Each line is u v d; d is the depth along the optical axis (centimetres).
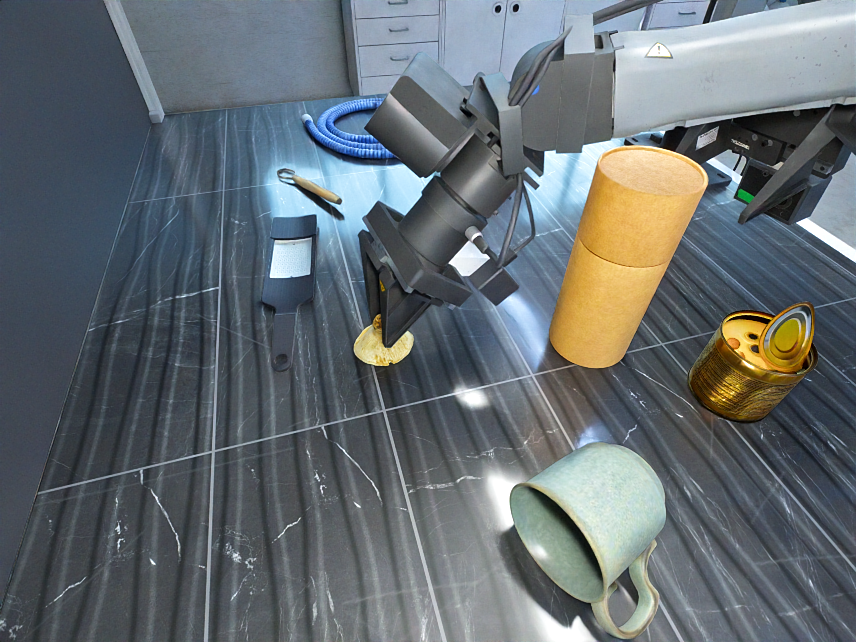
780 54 26.3
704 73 27.6
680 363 48.0
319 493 38.0
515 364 47.8
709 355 42.6
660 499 31.2
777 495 38.2
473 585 33.3
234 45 291.4
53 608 32.1
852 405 44.5
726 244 62.8
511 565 34.3
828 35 25.4
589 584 31.3
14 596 32.6
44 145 49.5
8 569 33.4
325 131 83.5
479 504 37.5
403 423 42.7
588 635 31.3
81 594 32.7
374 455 40.4
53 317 44.9
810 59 26.2
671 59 27.6
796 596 33.0
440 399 44.6
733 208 69.2
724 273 58.4
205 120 90.0
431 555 34.7
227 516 36.6
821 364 48.1
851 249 62.7
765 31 26.3
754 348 41.0
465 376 46.6
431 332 50.8
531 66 29.4
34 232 44.6
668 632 31.4
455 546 35.2
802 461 40.4
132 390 45.1
